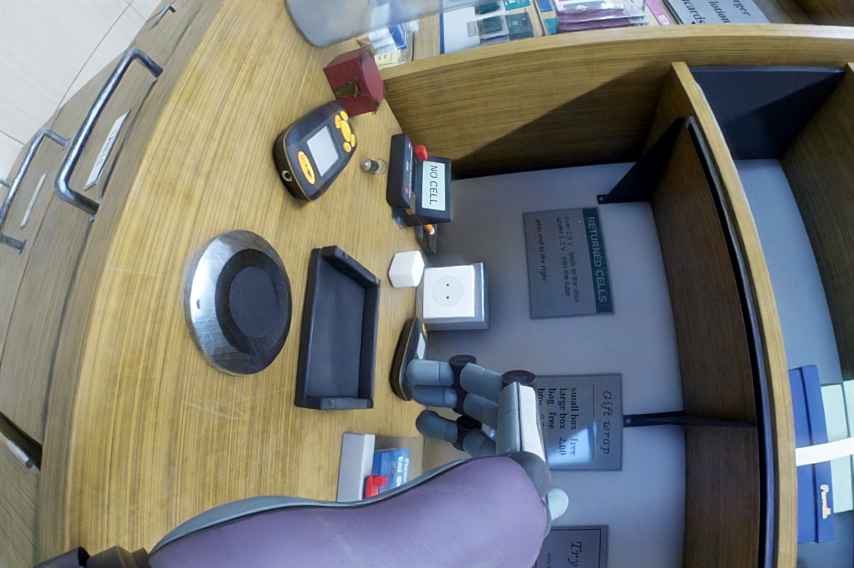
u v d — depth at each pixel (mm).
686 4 684
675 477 431
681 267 471
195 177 196
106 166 229
